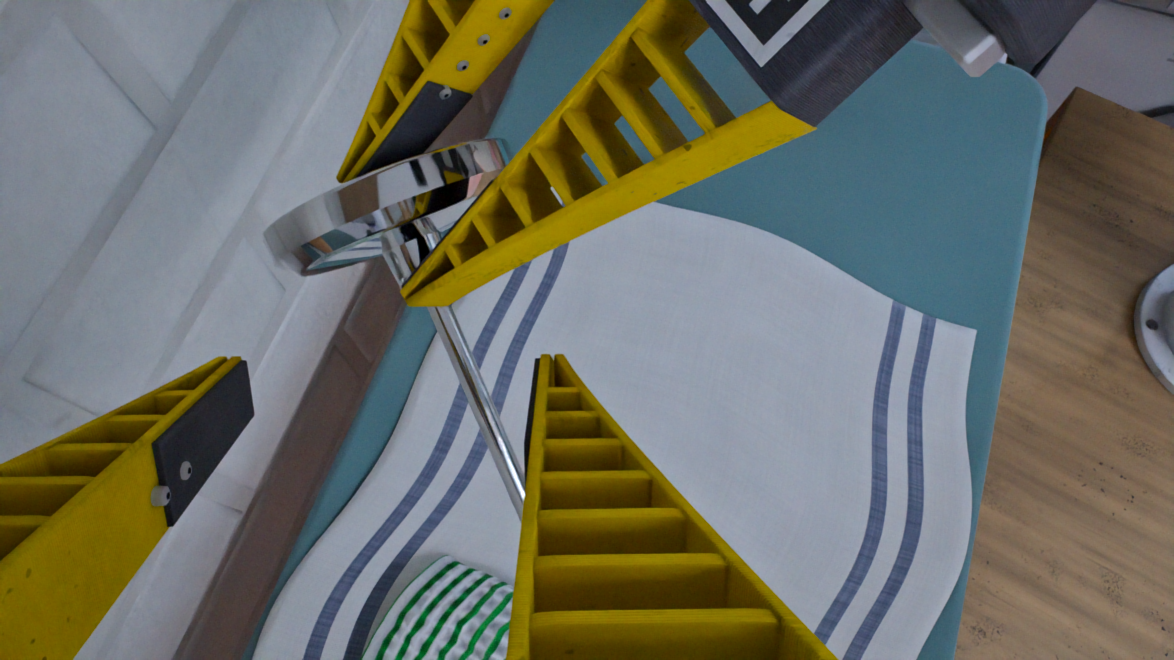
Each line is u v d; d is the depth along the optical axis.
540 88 0.539
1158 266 0.652
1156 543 0.573
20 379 0.300
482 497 0.439
